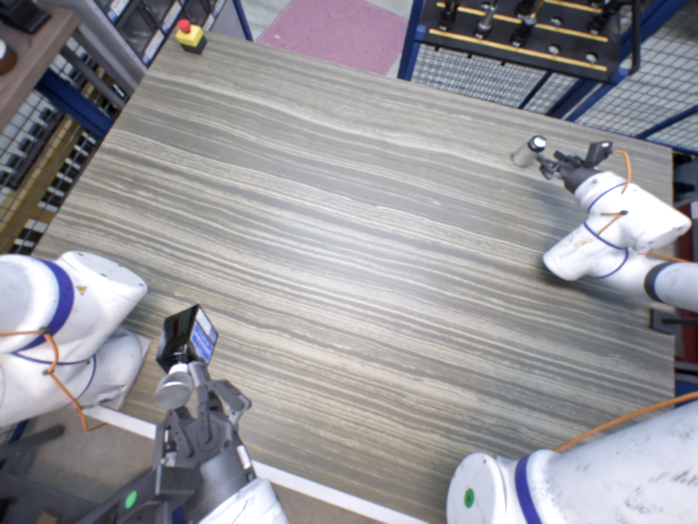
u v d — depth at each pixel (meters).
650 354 0.727
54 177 1.192
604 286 0.773
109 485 1.288
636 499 0.292
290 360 0.710
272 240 0.795
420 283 0.768
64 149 1.129
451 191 0.844
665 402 0.355
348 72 0.959
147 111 0.905
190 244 0.788
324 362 0.710
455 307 0.752
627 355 0.725
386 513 0.630
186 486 0.245
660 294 0.558
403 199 0.835
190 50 0.961
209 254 0.781
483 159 0.875
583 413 0.688
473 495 0.455
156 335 0.722
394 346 0.723
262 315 0.739
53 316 0.412
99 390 0.612
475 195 0.842
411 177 0.855
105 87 1.168
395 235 0.804
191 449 0.309
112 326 0.538
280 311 0.743
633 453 0.309
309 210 0.821
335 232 0.804
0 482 1.136
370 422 0.676
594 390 0.702
